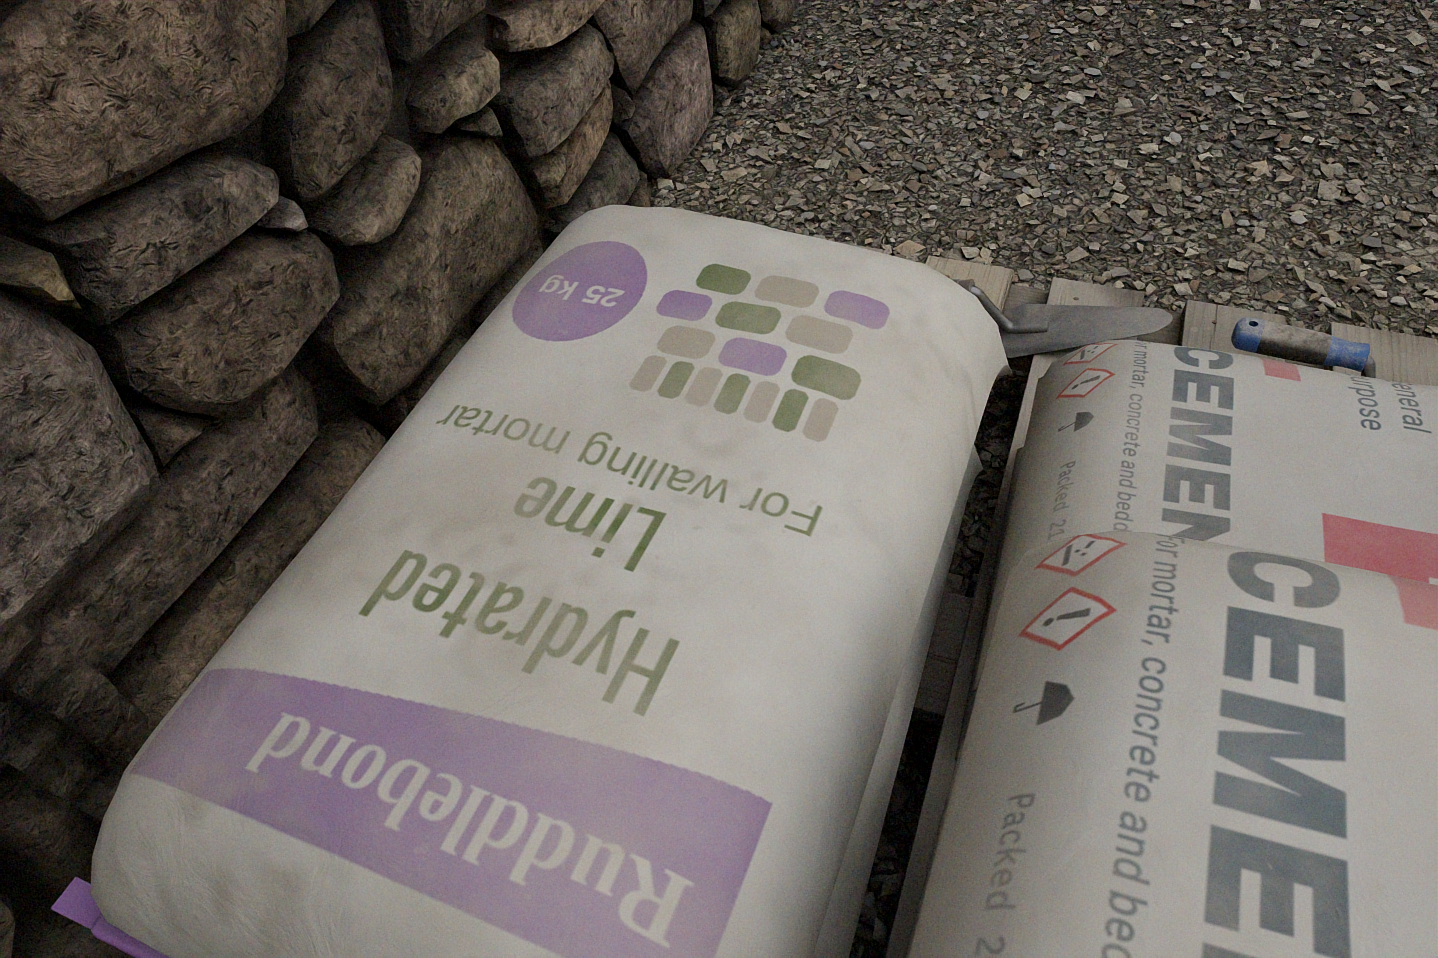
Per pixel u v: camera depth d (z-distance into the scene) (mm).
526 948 412
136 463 722
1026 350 1034
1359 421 678
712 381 618
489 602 520
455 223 1035
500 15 1072
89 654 756
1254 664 373
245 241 800
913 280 678
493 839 436
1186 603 398
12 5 594
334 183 873
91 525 699
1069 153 1506
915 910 684
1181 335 1039
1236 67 1635
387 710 480
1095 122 1548
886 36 1788
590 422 604
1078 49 1695
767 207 1472
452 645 503
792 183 1510
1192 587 405
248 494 865
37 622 707
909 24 1802
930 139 1563
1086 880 330
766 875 451
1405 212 1350
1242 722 359
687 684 486
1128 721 364
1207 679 372
